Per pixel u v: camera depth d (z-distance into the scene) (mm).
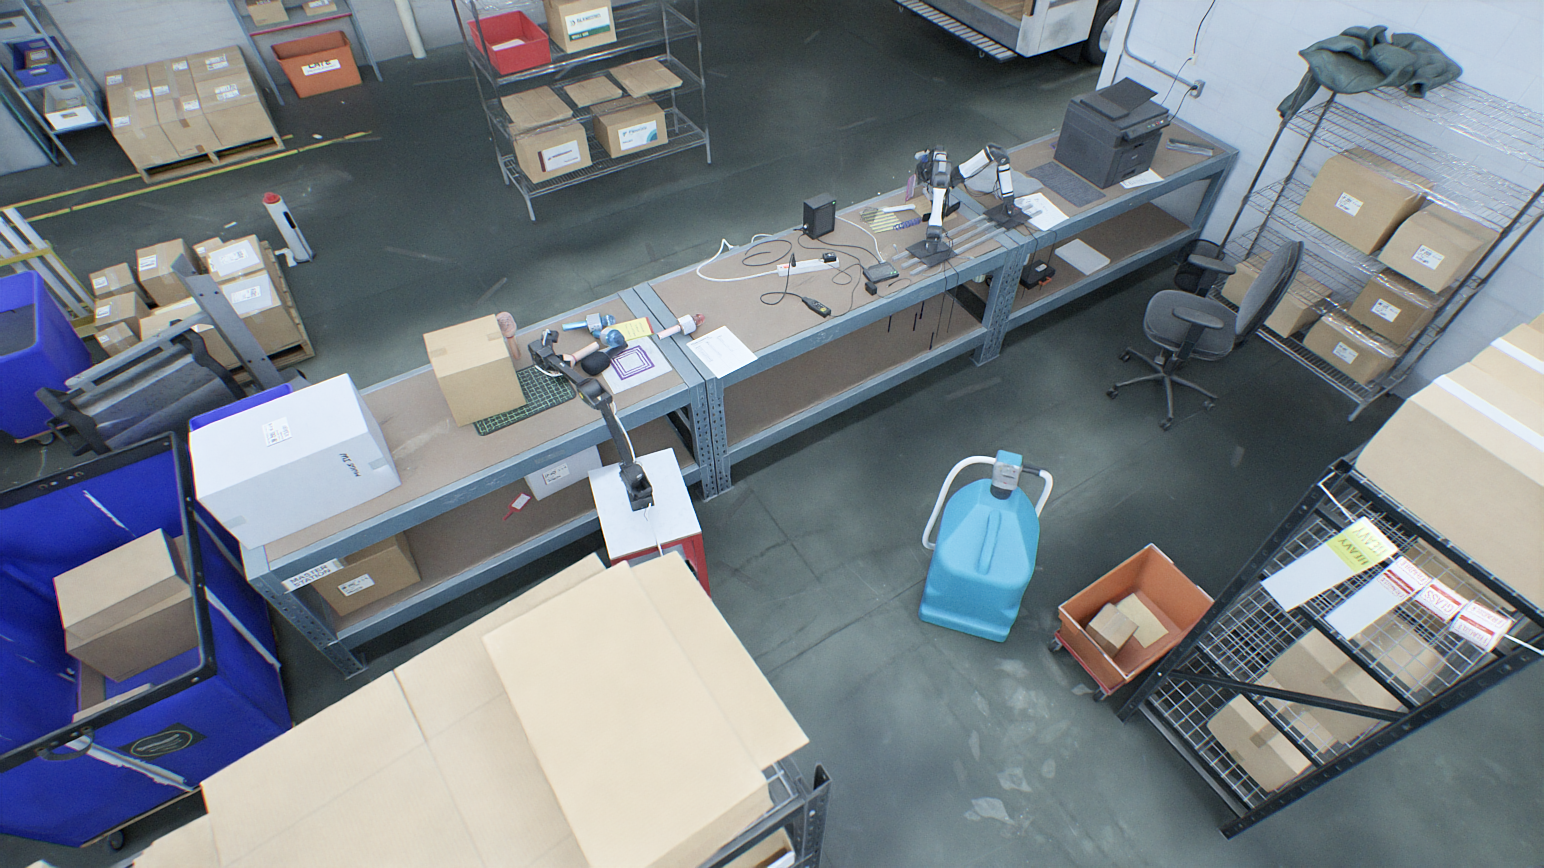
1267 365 4966
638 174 6305
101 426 3590
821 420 4345
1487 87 3833
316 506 3009
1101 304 5330
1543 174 3789
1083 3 6943
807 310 3909
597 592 1627
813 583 3920
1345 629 2178
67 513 3285
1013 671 3629
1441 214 4055
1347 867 3104
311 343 5000
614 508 3311
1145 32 5241
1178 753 3239
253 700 2945
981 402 4727
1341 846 3153
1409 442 1978
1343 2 4199
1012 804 3250
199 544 3083
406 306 5240
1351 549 2049
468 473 3231
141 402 3680
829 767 3342
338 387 3065
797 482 4324
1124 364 4954
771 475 4354
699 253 5638
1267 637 3748
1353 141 4438
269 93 7154
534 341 3381
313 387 3063
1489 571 1935
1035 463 4428
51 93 6418
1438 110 4039
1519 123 3786
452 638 1646
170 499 3512
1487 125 3595
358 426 2937
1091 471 4395
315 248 5646
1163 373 4689
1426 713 2225
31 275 4362
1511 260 4037
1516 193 3798
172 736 2783
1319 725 3025
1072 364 4948
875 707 3514
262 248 5079
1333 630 2404
